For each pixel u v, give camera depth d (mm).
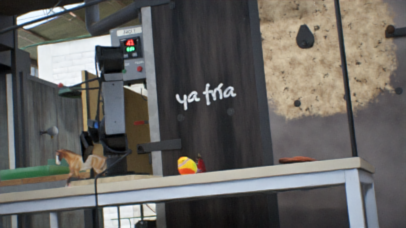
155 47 2746
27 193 1905
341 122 2497
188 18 2723
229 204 2574
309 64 2559
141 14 2838
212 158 2617
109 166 1873
